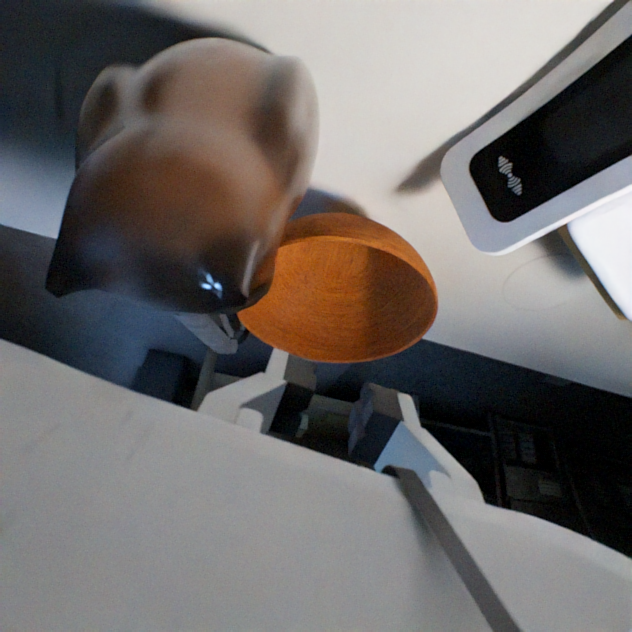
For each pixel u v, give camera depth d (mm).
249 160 100
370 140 180
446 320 298
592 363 328
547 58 143
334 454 2768
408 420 101
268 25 141
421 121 169
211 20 142
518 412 2644
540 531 66
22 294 2009
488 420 2609
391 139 179
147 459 52
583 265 183
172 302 107
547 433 2766
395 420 100
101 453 50
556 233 212
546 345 312
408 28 137
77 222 93
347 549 51
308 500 56
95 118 110
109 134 104
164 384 2283
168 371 2334
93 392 59
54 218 245
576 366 335
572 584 59
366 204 213
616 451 3166
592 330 286
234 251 93
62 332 2345
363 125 174
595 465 2825
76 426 52
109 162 90
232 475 55
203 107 101
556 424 2787
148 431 57
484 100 156
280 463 60
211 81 105
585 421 2690
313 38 144
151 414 60
